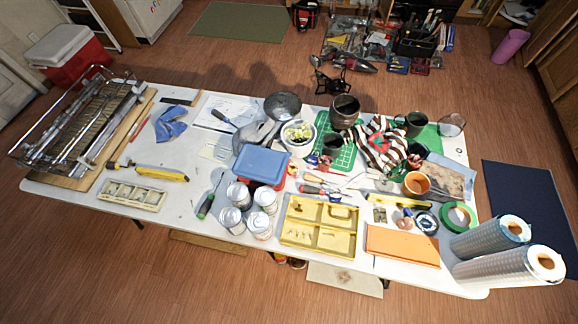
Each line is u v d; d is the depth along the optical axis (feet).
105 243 5.324
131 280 4.917
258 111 3.866
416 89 7.287
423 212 2.856
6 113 7.170
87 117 3.881
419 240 2.736
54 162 3.373
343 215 2.932
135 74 8.214
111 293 4.811
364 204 3.001
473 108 6.816
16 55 7.077
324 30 9.034
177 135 3.623
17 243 5.410
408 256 2.656
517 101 6.876
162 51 8.808
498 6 7.543
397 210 2.944
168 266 5.023
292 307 4.554
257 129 3.248
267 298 4.648
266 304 4.598
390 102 7.066
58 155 3.412
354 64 7.510
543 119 6.516
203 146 3.549
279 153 2.902
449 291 2.489
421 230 2.811
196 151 3.521
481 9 8.391
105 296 4.788
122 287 4.858
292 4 8.821
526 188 5.531
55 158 3.481
